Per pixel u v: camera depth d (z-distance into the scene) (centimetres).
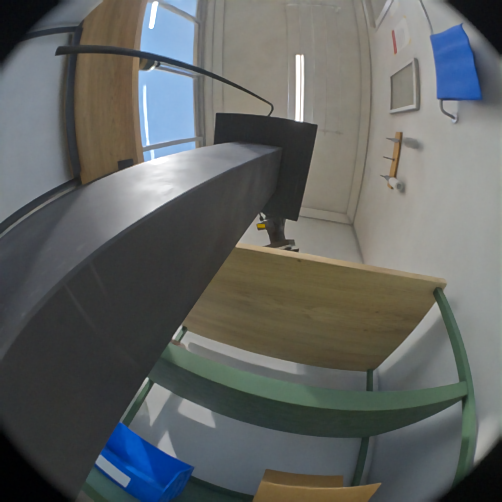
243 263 54.3
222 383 24.5
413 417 20.3
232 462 41.4
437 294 36.7
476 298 25.3
